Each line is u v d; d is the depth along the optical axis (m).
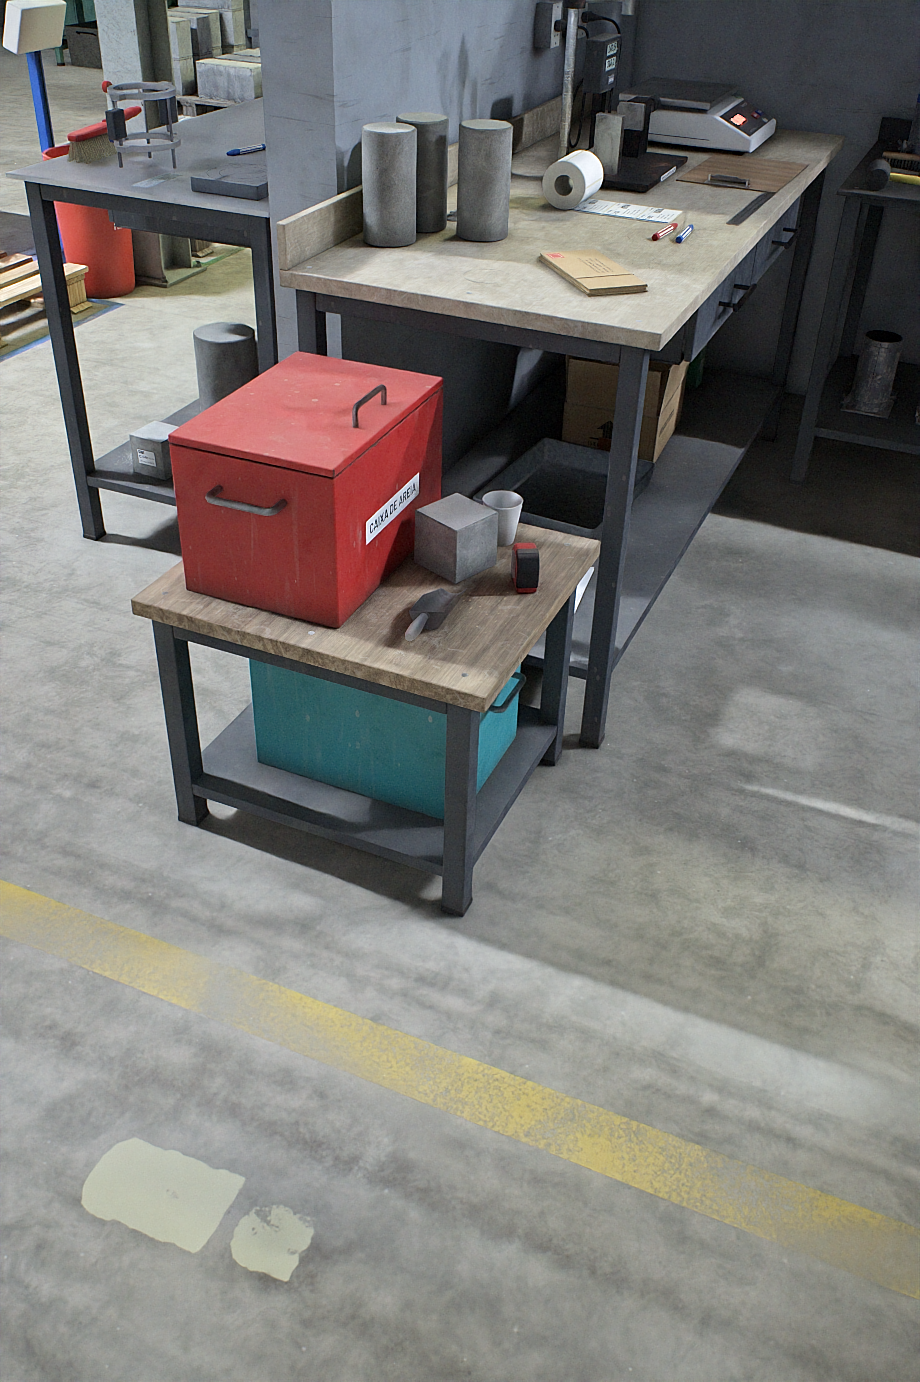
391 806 2.144
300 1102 1.761
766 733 2.514
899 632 2.848
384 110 2.384
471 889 2.075
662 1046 1.859
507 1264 1.570
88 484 3.014
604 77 2.792
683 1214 1.634
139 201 2.532
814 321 3.906
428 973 1.965
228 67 7.093
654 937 2.042
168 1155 1.683
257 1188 1.648
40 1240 1.580
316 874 2.143
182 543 1.939
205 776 2.198
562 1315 1.518
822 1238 1.608
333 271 2.158
